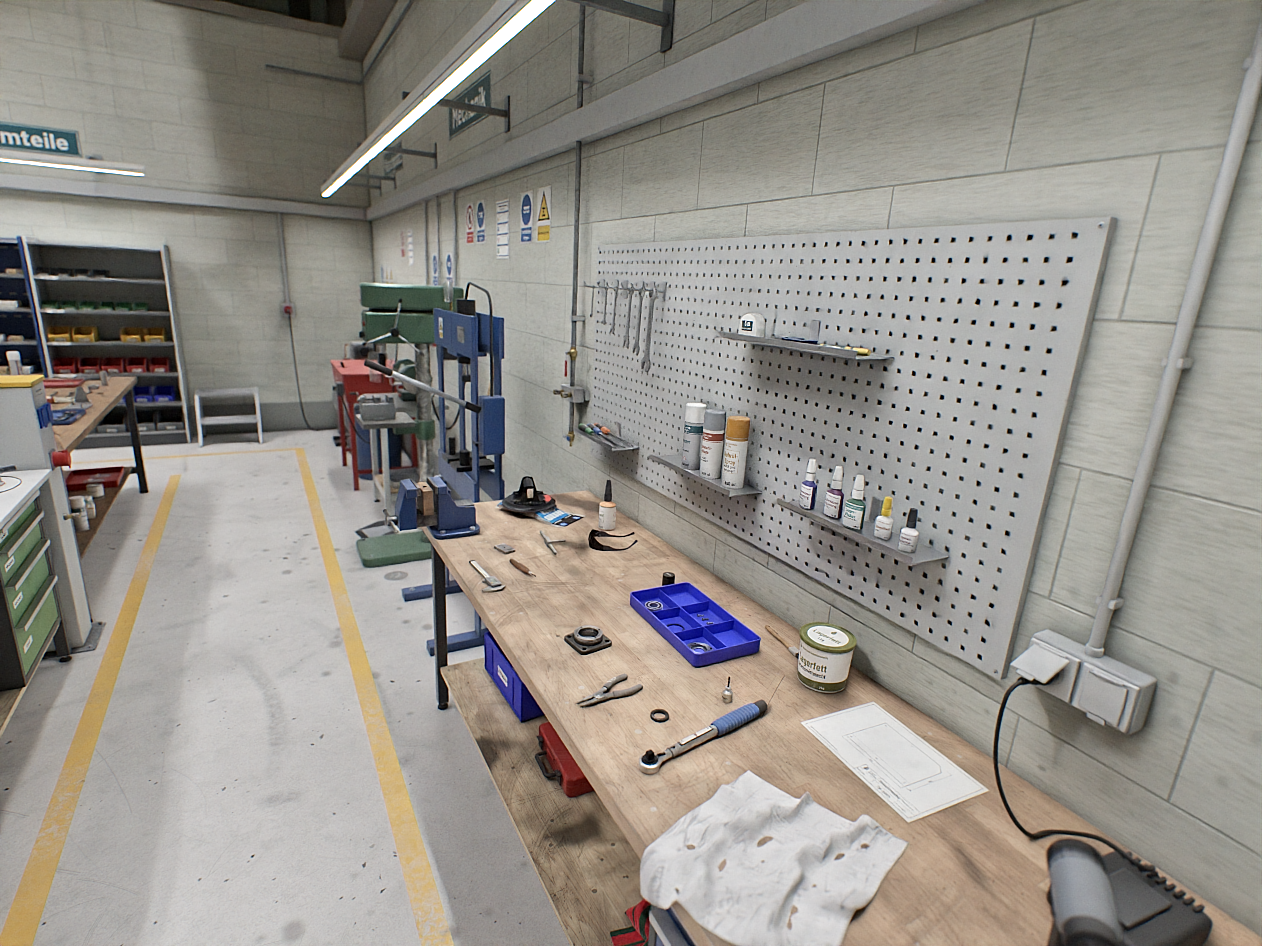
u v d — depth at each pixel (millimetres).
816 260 1609
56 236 6040
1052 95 1132
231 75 6335
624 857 1870
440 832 2178
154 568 3930
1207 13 944
